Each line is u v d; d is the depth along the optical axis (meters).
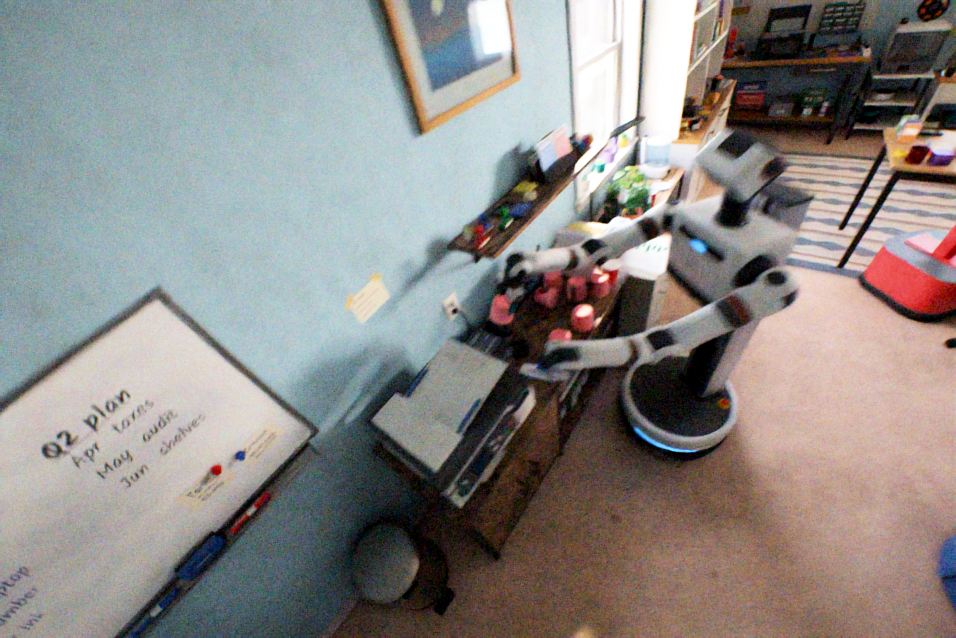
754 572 1.213
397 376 1.249
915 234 1.745
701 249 0.942
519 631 1.293
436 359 1.153
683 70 1.965
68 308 0.523
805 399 1.598
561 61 1.408
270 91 0.656
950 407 1.364
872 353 1.647
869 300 1.861
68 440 0.560
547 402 1.194
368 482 1.311
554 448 1.580
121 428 0.624
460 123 1.087
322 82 0.727
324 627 1.387
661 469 1.581
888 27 2.689
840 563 1.146
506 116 1.250
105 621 0.687
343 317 0.986
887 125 2.899
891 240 1.765
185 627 0.868
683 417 1.477
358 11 0.728
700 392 1.483
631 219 1.885
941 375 1.466
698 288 1.012
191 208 0.621
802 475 1.384
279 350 0.862
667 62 1.988
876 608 1.030
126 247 0.562
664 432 1.456
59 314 0.516
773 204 0.872
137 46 0.485
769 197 0.867
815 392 1.606
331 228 0.868
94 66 0.457
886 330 1.706
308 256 0.844
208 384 0.735
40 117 0.432
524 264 0.977
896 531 1.151
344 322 0.994
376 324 1.093
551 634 1.260
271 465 0.929
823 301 1.949
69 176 0.477
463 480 0.926
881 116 3.042
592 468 1.676
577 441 1.794
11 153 0.421
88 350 0.551
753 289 0.795
